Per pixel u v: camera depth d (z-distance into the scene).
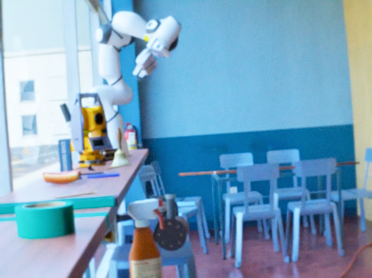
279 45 6.582
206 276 4.602
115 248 2.294
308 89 6.605
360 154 6.454
